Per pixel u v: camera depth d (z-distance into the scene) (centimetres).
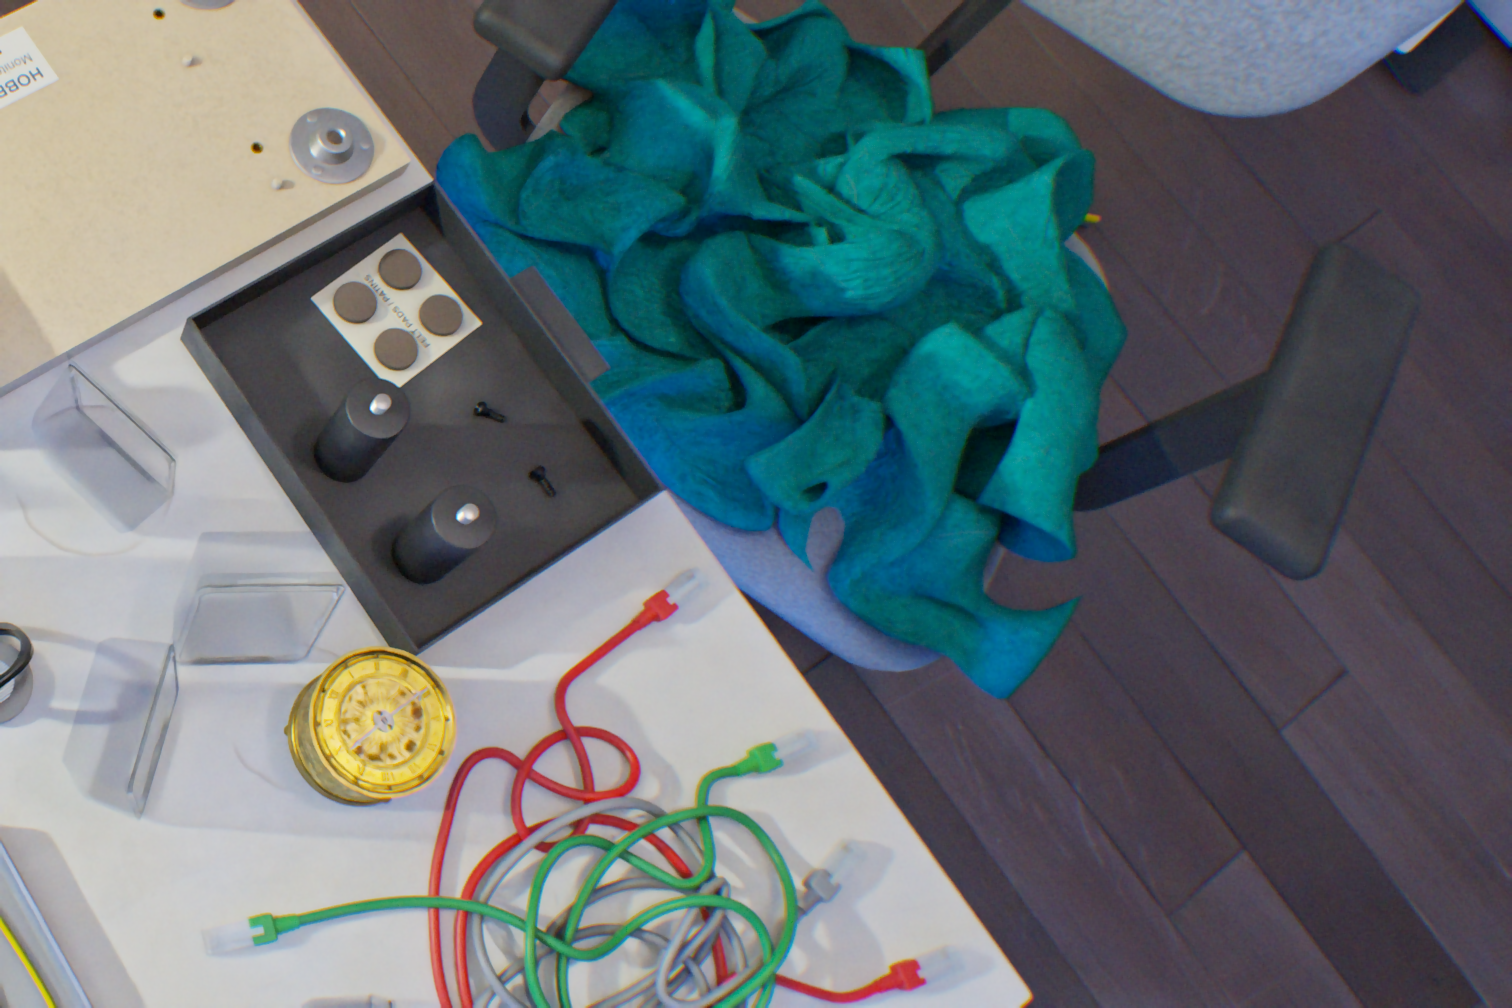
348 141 79.1
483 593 74.2
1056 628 98.4
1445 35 182.7
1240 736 150.3
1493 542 160.6
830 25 109.9
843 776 73.0
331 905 68.9
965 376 95.9
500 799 71.2
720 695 73.8
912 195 101.6
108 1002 66.7
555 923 69.0
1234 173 173.6
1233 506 83.6
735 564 102.6
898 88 110.7
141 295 76.3
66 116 79.3
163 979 67.2
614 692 73.4
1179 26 97.9
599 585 75.1
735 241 102.1
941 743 147.2
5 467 74.4
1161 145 173.9
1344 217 173.1
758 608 150.2
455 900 68.4
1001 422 98.3
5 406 75.4
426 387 77.6
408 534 71.6
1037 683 150.2
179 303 78.1
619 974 69.0
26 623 71.9
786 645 149.1
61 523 73.7
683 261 106.8
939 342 97.0
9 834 68.7
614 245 102.2
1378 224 173.3
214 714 71.3
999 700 149.2
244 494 75.0
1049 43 177.2
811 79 110.2
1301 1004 141.7
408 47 168.3
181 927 68.0
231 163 79.3
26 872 68.2
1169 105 176.0
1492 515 161.7
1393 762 150.9
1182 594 155.0
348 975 68.0
